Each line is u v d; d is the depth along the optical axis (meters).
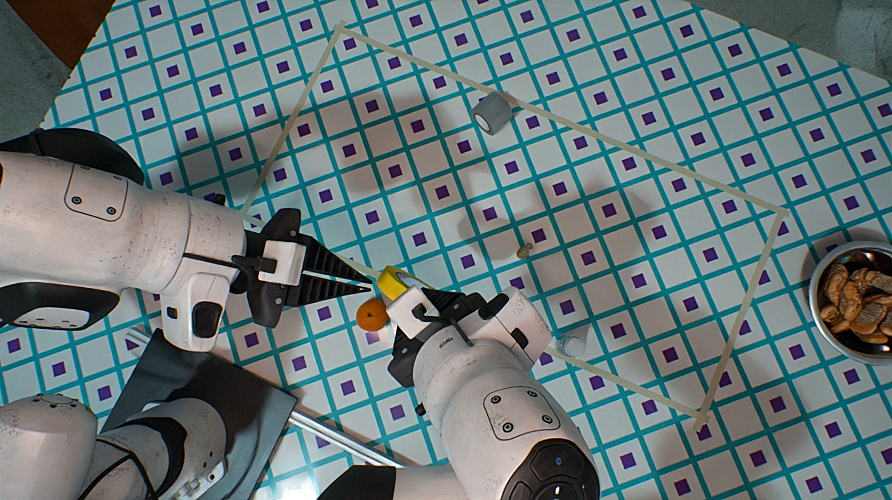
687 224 0.906
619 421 0.857
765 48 0.953
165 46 0.987
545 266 0.901
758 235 0.899
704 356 0.870
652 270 0.895
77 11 1.288
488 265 0.904
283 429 0.871
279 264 0.418
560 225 0.912
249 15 0.993
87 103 0.974
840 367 0.861
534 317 0.430
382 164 0.939
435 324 0.451
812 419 0.849
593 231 0.908
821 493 0.831
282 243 0.421
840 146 0.920
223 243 0.405
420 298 0.439
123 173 0.447
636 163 0.926
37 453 0.488
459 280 0.902
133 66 0.983
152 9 1.001
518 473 0.276
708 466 0.843
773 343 0.870
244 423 0.848
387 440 0.863
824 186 0.909
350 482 0.332
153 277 0.380
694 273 0.892
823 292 0.863
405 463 0.857
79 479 0.527
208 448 0.802
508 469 0.278
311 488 0.854
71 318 0.394
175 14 0.997
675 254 0.898
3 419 0.490
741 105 0.937
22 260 0.324
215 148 0.952
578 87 0.951
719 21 0.964
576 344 0.795
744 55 0.952
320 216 0.927
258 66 0.976
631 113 0.940
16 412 0.498
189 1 1.001
